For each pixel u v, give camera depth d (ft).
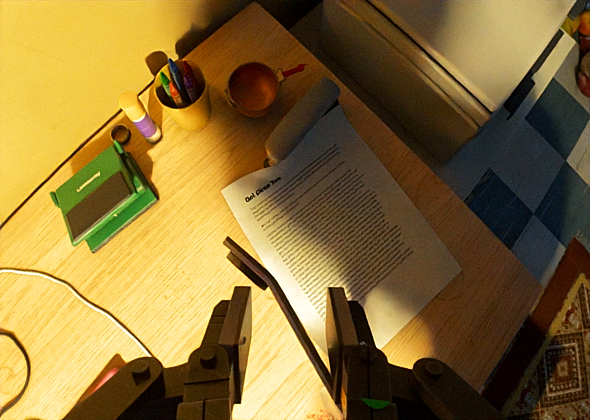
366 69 2.048
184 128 1.625
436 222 1.569
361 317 0.421
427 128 1.969
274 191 1.571
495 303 1.483
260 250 1.500
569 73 4.859
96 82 1.496
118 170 1.366
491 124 2.207
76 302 1.409
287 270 1.482
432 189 1.611
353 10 1.823
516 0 1.706
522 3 1.703
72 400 1.304
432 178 1.625
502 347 1.433
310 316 1.436
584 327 3.860
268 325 1.423
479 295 1.490
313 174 1.604
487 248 1.547
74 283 1.429
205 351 0.323
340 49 2.114
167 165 1.588
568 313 3.901
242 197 1.542
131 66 1.598
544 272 4.035
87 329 1.383
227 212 1.541
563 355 3.768
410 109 1.977
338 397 0.369
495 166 4.377
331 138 1.650
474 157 2.138
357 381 0.301
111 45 1.431
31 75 1.217
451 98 1.681
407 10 1.640
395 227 1.553
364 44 1.915
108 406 0.261
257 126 1.658
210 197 1.556
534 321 3.859
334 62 2.276
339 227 1.541
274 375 1.373
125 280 1.444
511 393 3.644
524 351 3.765
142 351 1.373
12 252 1.448
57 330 1.374
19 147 1.372
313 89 1.542
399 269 1.503
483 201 4.242
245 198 1.545
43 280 1.424
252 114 1.585
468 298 1.484
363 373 0.310
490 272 1.518
